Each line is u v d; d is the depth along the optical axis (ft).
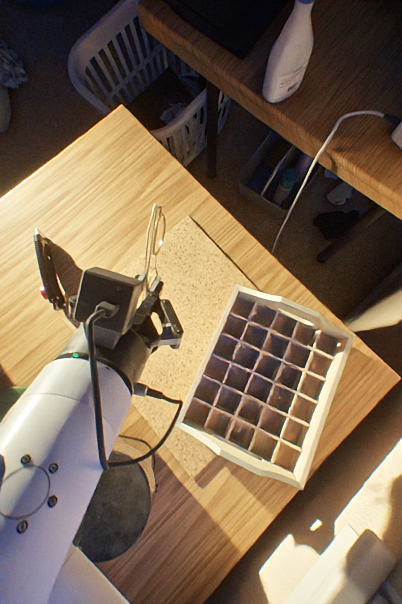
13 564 0.563
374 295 4.198
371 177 2.117
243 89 2.243
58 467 0.673
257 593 1.562
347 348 1.628
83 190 2.019
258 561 1.732
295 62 1.951
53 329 1.860
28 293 1.898
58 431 0.712
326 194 4.720
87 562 0.911
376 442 1.731
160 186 2.027
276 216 4.576
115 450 1.290
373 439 1.771
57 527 0.635
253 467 1.413
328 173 4.653
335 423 1.773
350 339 1.636
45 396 0.769
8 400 1.740
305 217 4.655
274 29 2.310
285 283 1.916
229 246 1.957
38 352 1.836
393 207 2.180
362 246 4.576
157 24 2.341
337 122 2.125
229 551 1.664
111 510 1.244
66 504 0.660
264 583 1.574
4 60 4.656
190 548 1.665
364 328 3.461
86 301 0.831
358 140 2.162
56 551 0.629
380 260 4.539
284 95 2.161
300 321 1.760
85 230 1.971
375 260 4.539
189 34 2.302
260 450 1.708
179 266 1.918
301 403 1.751
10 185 4.719
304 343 1.810
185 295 1.886
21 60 5.081
